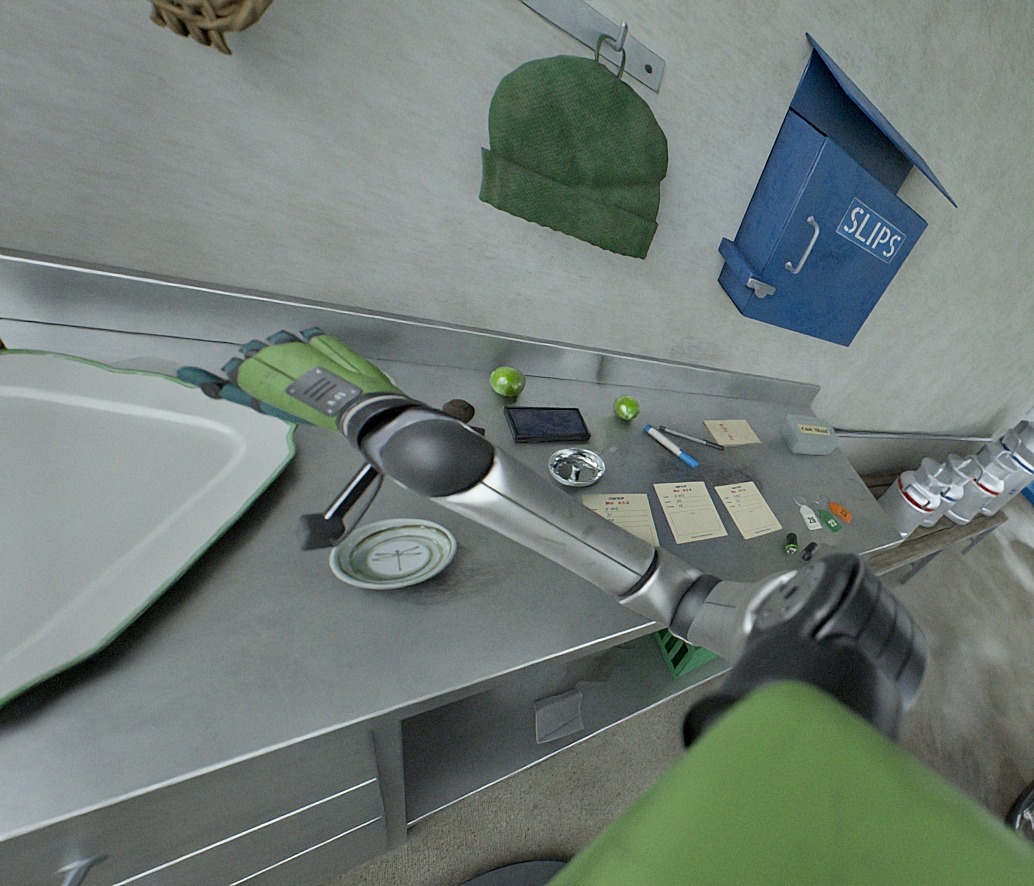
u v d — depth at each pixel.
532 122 0.496
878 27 0.673
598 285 0.735
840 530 0.983
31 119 0.370
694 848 0.108
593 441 0.750
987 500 2.184
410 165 0.512
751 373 1.110
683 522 0.738
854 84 0.708
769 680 0.203
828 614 0.243
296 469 0.479
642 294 0.790
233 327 0.520
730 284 0.820
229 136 0.430
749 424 1.074
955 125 0.885
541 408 0.721
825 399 1.397
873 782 0.147
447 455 0.353
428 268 0.593
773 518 0.878
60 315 0.445
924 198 0.987
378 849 0.698
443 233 0.574
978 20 0.750
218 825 0.398
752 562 0.766
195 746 0.324
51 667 0.303
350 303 0.576
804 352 1.163
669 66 0.572
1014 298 1.585
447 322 0.654
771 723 0.142
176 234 0.457
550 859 0.921
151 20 0.348
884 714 0.213
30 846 0.281
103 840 0.329
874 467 2.099
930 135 0.871
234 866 0.474
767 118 0.684
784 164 0.700
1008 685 2.241
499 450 0.396
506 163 0.512
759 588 0.331
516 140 0.502
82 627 0.324
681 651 1.220
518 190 0.534
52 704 0.304
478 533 0.541
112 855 0.347
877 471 2.163
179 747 0.320
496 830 0.906
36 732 0.293
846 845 0.129
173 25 0.348
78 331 0.454
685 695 1.305
